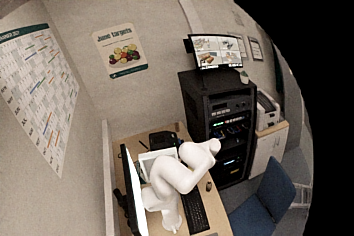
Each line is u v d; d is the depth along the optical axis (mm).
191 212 1088
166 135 1430
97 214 917
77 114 1055
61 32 1086
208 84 1106
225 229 928
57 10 926
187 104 1464
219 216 1003
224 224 952
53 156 655
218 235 926
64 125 826
